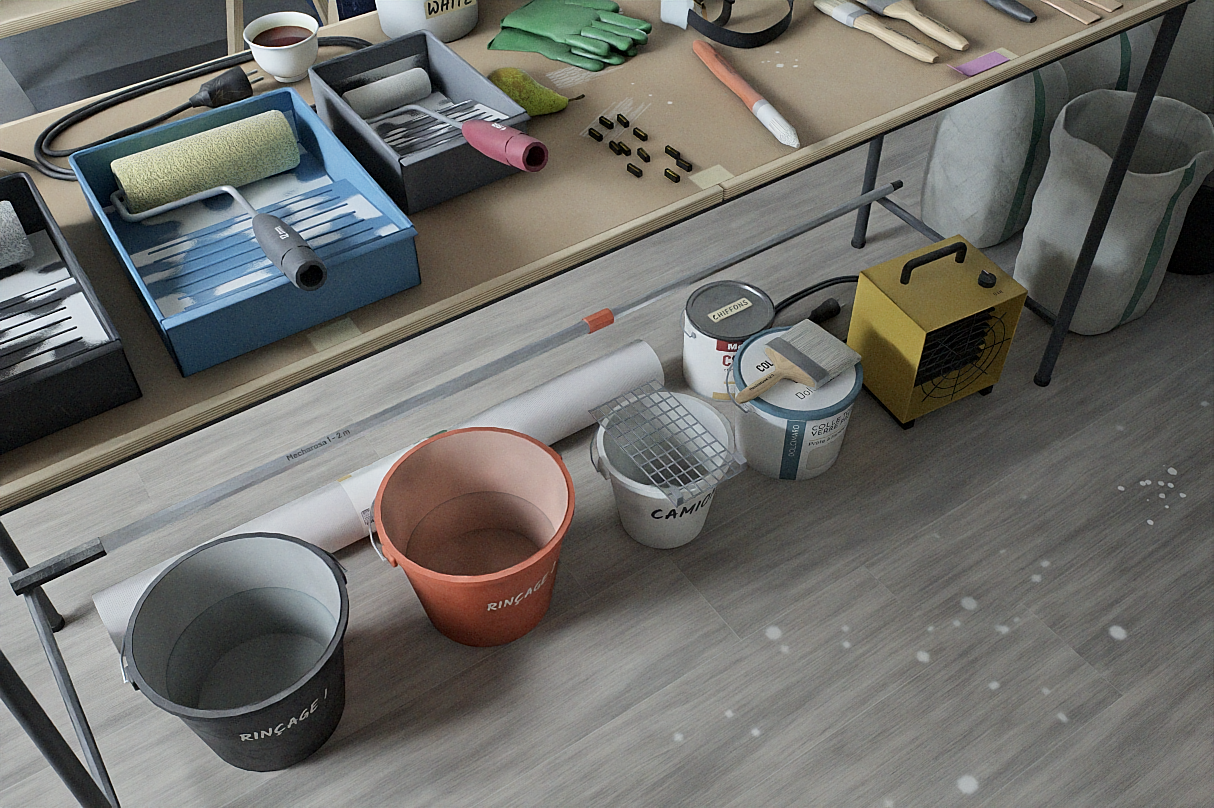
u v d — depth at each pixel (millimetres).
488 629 1716
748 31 1476
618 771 1626
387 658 1758
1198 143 2072
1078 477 1993
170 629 1610
